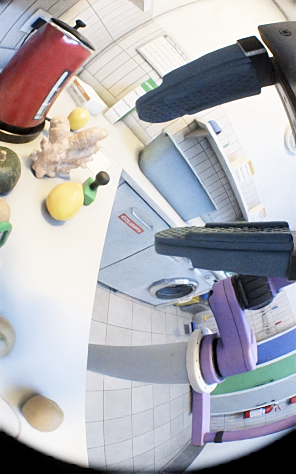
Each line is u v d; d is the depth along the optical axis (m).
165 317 1.740
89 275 0.244
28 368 0.083
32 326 0.124
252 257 0.052
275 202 1.447
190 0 0.306
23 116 0.187
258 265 0.050
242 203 1.197
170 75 0.061
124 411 0.567
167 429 0.532
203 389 0.158
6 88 0.127
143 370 0.247
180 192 0.781
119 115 0.716
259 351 1.036
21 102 0.162
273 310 1.540
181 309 2.105
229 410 0.629
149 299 1.559
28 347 0.102
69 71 0.174
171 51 0.643
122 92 0.848
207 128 0.817
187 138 1.070
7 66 0.106
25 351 0.096
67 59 0.146
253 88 0.052
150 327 1.449
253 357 0.162
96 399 0.546
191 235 0.072
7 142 0.199
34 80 0.145
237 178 1.094
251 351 0.170
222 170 1.231
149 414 0.639
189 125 1.004
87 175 0.375
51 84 0.173
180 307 2.132
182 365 0.216
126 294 1.473
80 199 0.226
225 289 0.244
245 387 0.788
